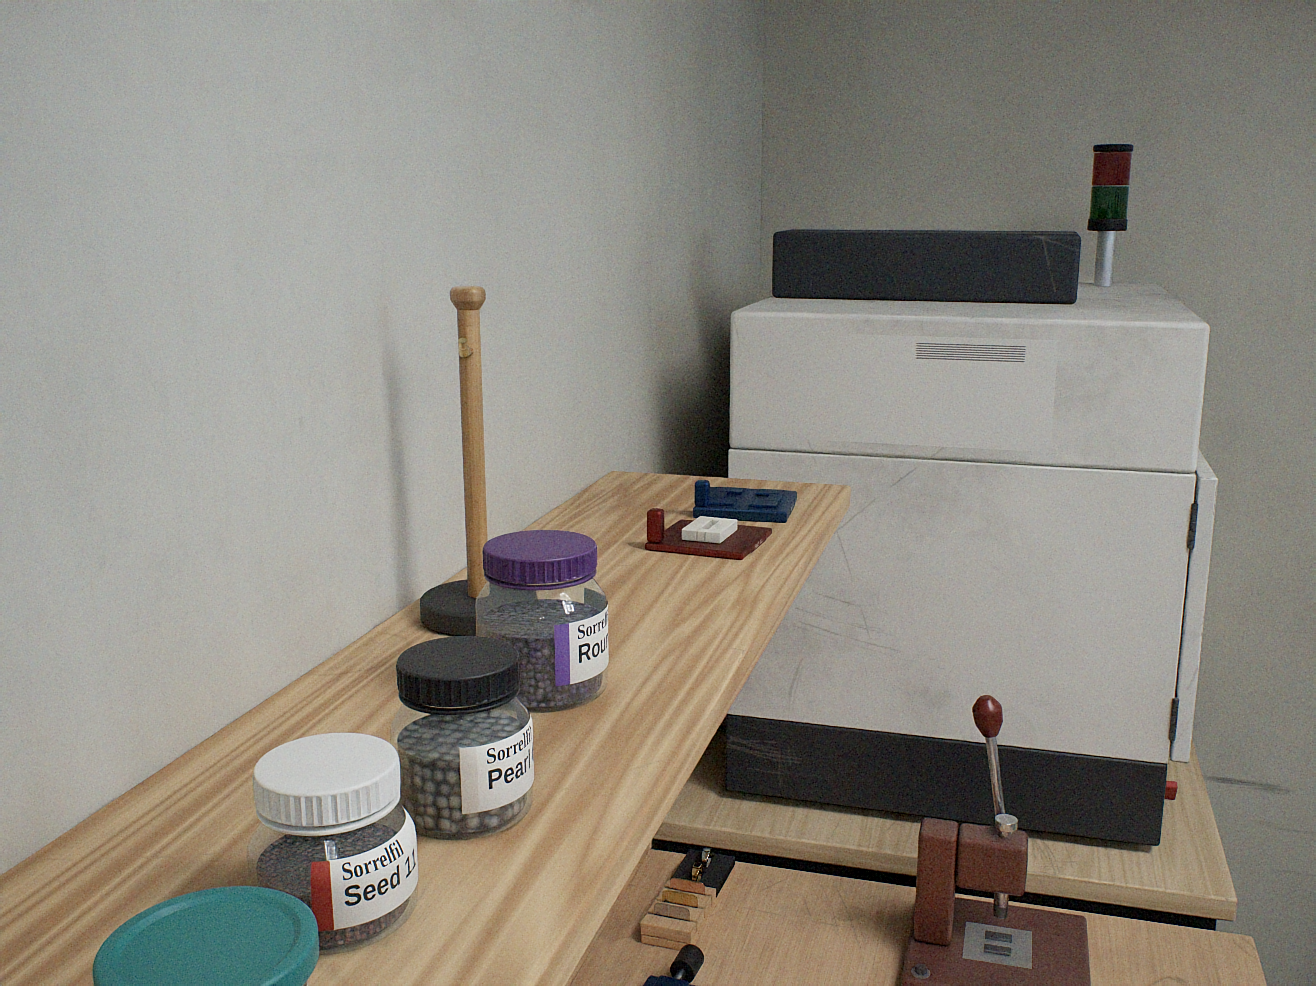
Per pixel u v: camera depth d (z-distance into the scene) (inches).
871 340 49.67
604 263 47.24
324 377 28.88
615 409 49.60
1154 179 67.18
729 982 44.44
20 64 19.73
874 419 50.32
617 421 49.94
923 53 69.01
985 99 68.64
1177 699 49.31
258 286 26.19
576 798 22.75
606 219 47.15
